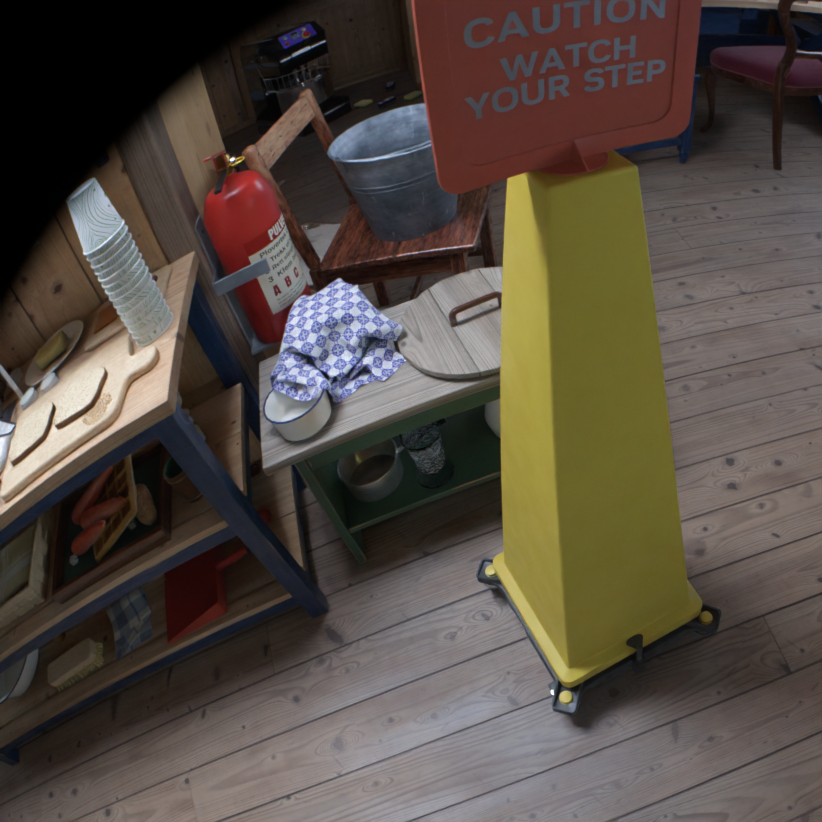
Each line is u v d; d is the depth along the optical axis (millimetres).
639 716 1389
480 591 1470
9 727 1112
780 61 1777
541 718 1375
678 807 1325
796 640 1470
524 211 532
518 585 1309
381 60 2669
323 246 1933
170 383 719
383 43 2539
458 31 318
